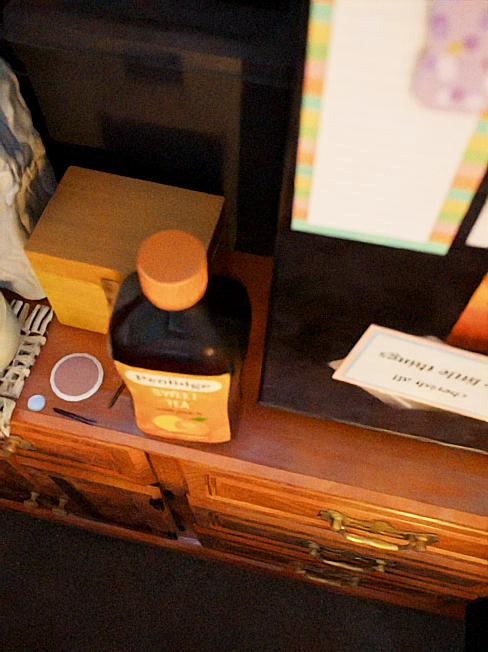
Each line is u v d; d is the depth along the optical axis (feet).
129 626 3.977
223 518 2.868
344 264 1.189
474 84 0.770
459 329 1.290
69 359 2.052
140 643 3.928
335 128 0.894
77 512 3.730
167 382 1.480
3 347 1.958
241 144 1.812
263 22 1.618
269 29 1.603
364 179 0.969
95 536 4.263
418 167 0.922
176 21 1.612
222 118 1.739
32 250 1.752
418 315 1.284
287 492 2.179
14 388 1.974
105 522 3.824
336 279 1.239
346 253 1.158
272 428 1.954
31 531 4.270
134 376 1.482
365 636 3.978
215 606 4.050
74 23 1.588
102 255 1.749
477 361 1.385
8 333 1.970
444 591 3.220
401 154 0.908
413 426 1.800
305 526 2.700
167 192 1.879
